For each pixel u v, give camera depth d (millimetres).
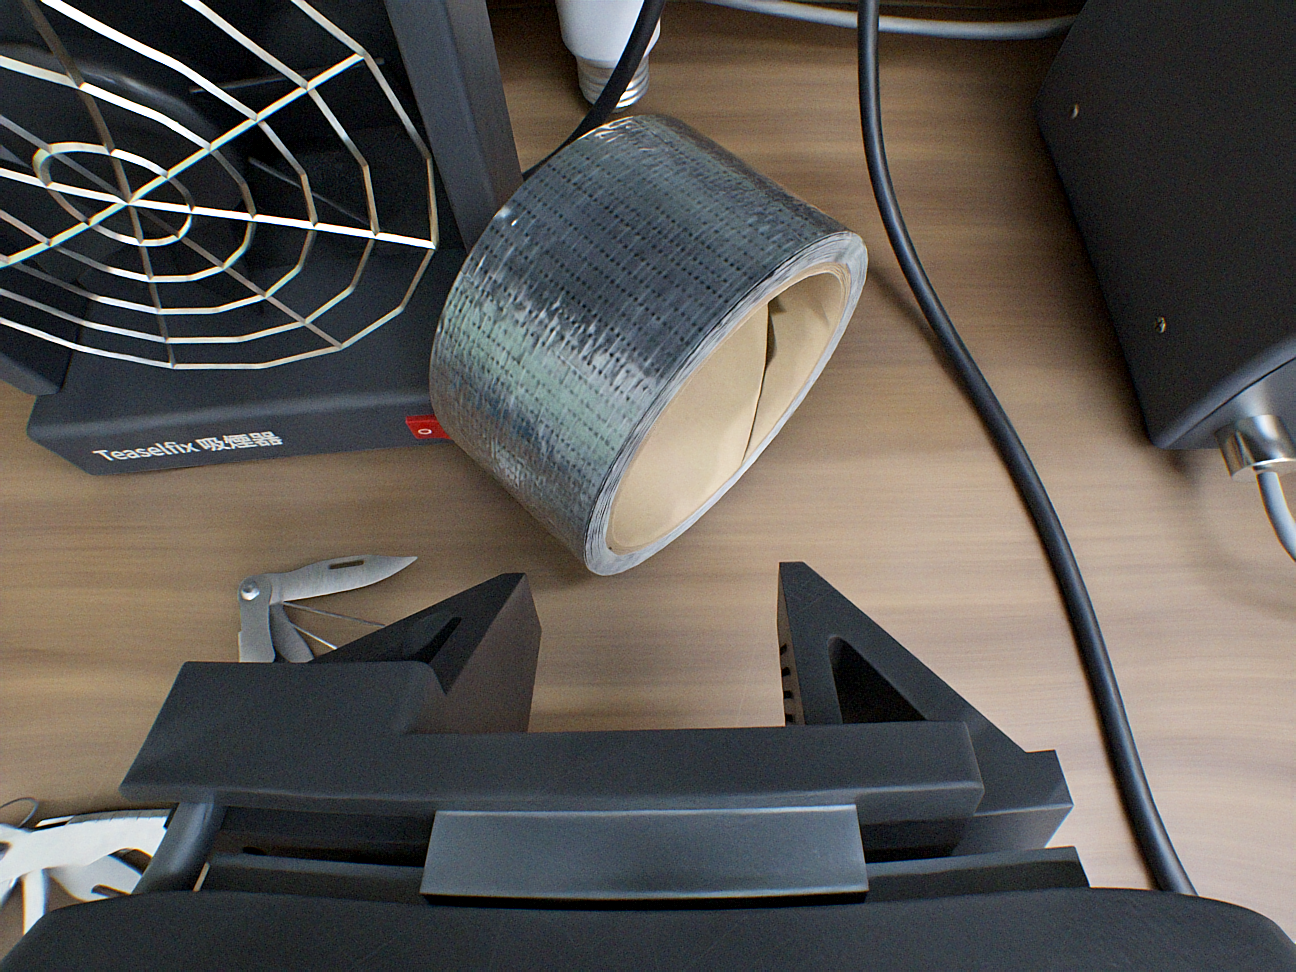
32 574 209
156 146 140
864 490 213
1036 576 201
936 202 257
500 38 301
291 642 195
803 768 68
